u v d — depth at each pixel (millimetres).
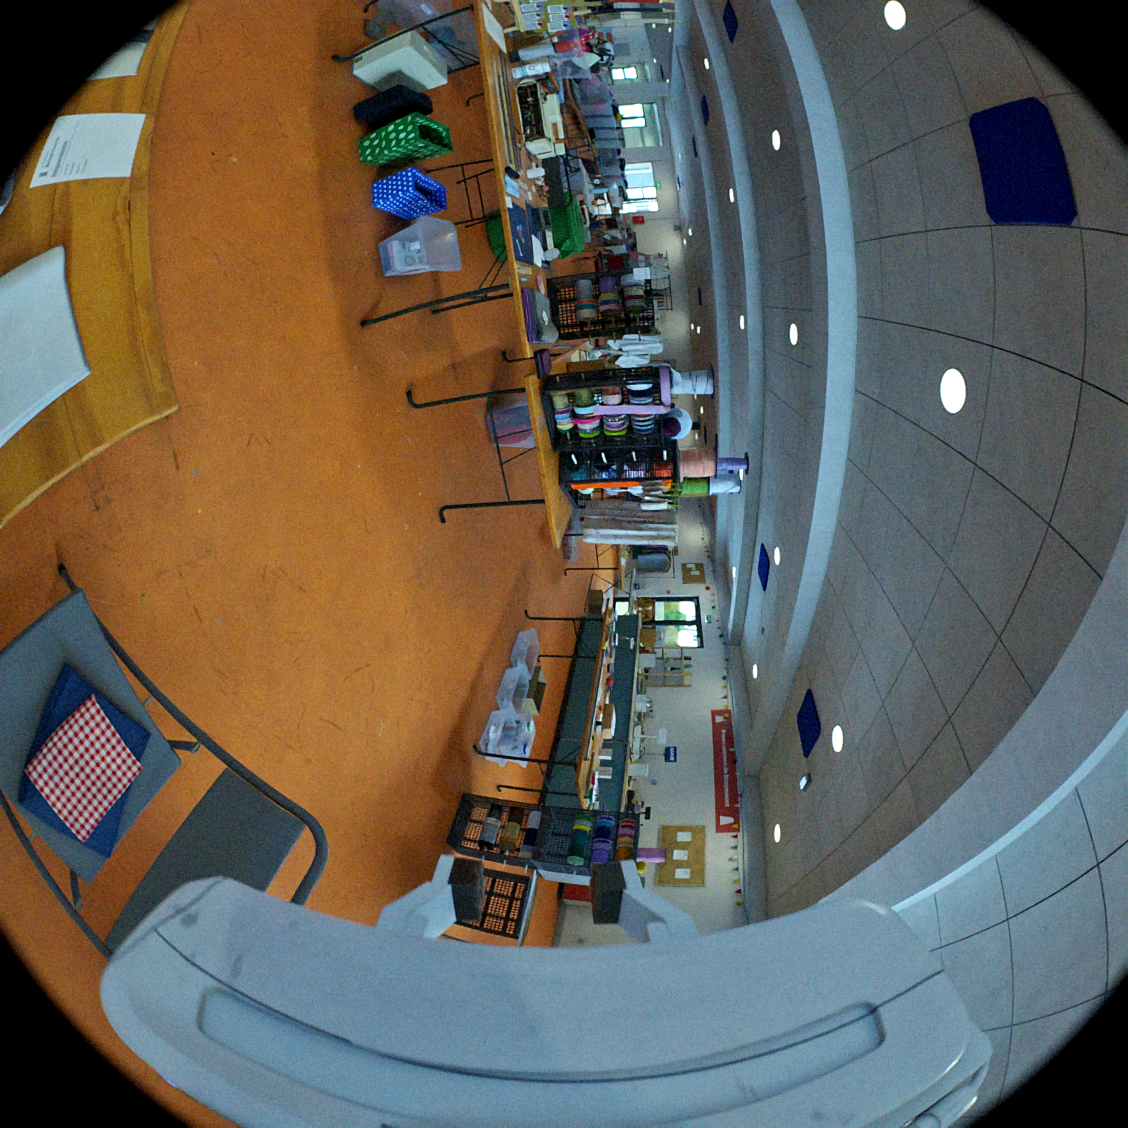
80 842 188
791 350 4155
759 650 6646
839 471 3176
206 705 864
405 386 1947
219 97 371
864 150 1431
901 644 2240
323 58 646
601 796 3954
